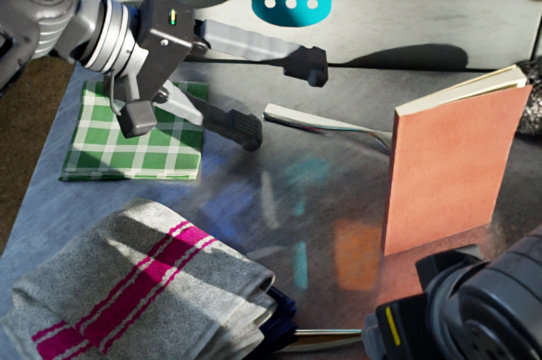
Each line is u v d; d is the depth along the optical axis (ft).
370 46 3.020
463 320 1.298
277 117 2.868
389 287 2.400
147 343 2.134
